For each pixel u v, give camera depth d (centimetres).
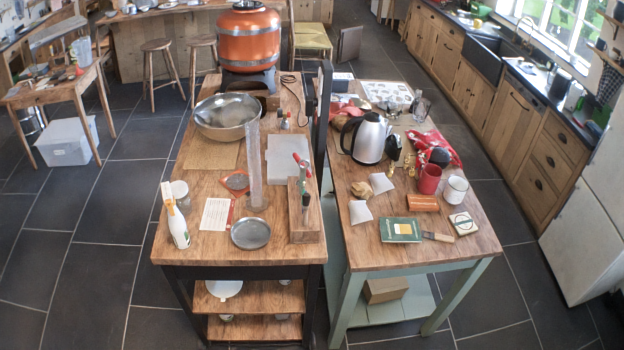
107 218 210.7
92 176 240.3
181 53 346.8
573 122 172.6
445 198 128.5
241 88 171.9
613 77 167.0
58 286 165.0
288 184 113.0
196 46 281.6
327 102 132.8
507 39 295.9
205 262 97.5
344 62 415.5
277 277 109.9
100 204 219.4
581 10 209.5
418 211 123.9
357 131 134.2
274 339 146.0
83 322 151.8
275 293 132.2
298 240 101.9
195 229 104.4
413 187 133.5
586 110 192.7
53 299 157.5
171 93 340.3
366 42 481.2
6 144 267.3
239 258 97.8
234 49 136.1
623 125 124.8
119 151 265.1
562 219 182.6
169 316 165.2
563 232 180.8
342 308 126.5
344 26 535.5
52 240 189.6
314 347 150.6
